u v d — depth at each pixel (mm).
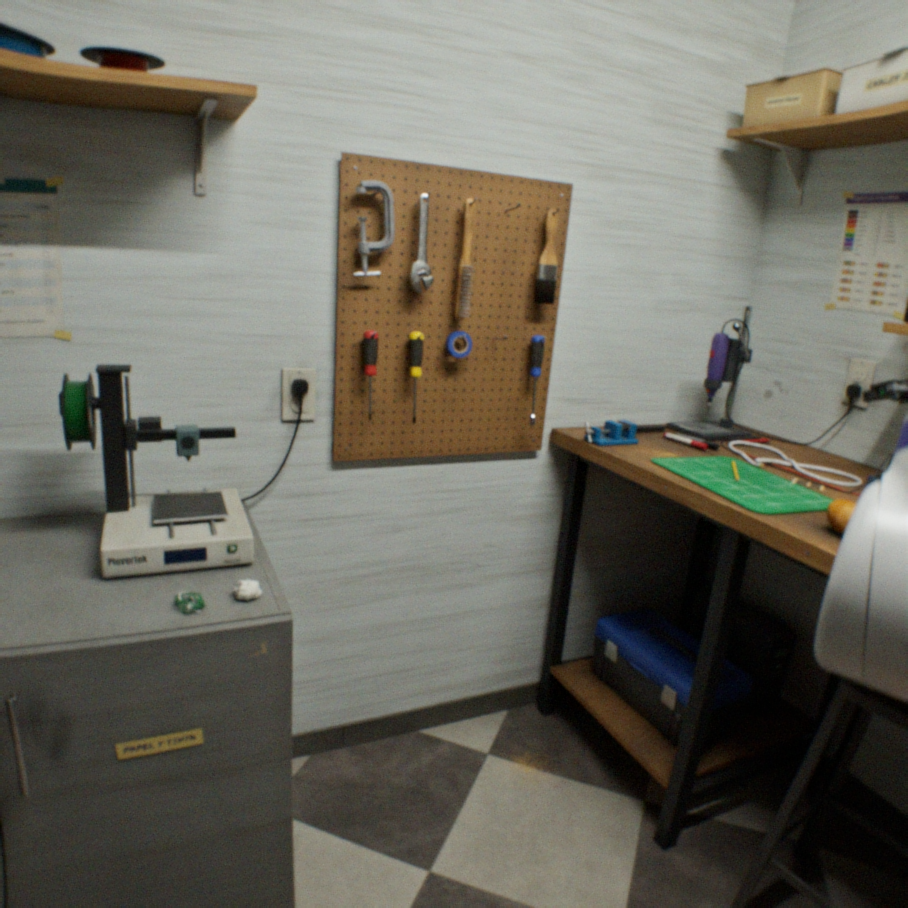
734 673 1673
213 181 1317
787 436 1884
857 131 1470
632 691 1795
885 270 1578
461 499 1766
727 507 1270
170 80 1032
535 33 1489
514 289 1629
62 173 1204
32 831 970
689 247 1833
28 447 1315
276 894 1196
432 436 1653
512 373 1695
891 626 433
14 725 873
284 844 1169
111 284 1295
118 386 1186
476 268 1573
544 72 1525
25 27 1119
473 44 1441
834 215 1696
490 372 1668
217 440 1465
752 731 1727
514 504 1841
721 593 1364
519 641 1991
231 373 1436
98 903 1051
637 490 2010
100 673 948
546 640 1987
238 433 1479
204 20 1222
